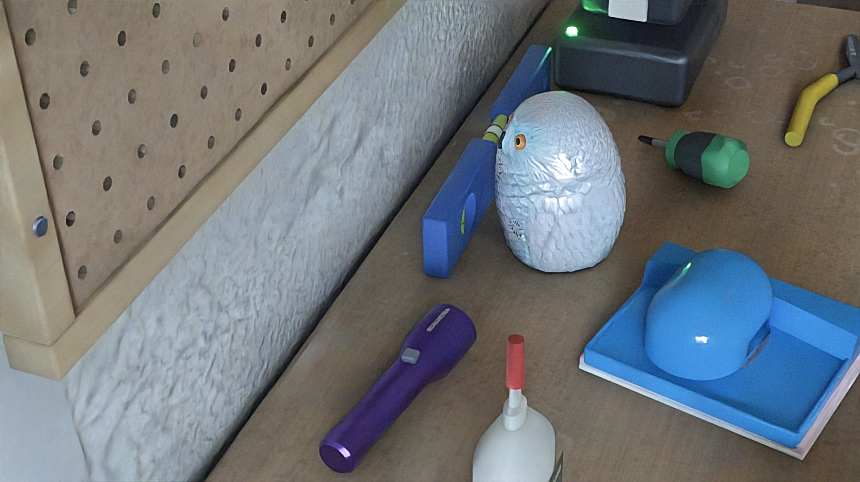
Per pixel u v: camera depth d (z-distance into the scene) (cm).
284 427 71.6
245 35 61.2
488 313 79.0
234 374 72.0
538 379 74.2
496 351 76.2
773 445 69.2
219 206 61.3
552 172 77.3
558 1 111.9
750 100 98.1
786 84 99.9
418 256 83.7
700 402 70.3
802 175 90.0
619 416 71.7
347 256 83.8
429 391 73.6
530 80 92.8
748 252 83.2
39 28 47.0
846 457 68.8
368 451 70.0
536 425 58.5
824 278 80.9
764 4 110.6
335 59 70.1
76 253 51.9
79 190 51.3
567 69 98.5
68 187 50.6
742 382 71.2
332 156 78.6
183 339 65.9
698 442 70.0
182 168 58.6
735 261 73.2
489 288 80.9
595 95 99.2
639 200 88.0
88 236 52.5
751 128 95.0
